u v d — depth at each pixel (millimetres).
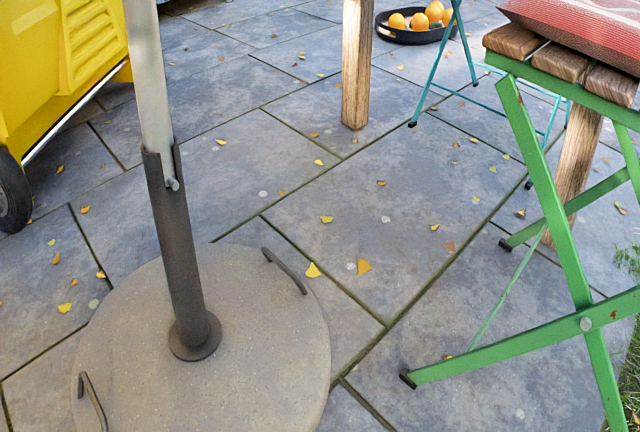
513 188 1112
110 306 731
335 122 1341
